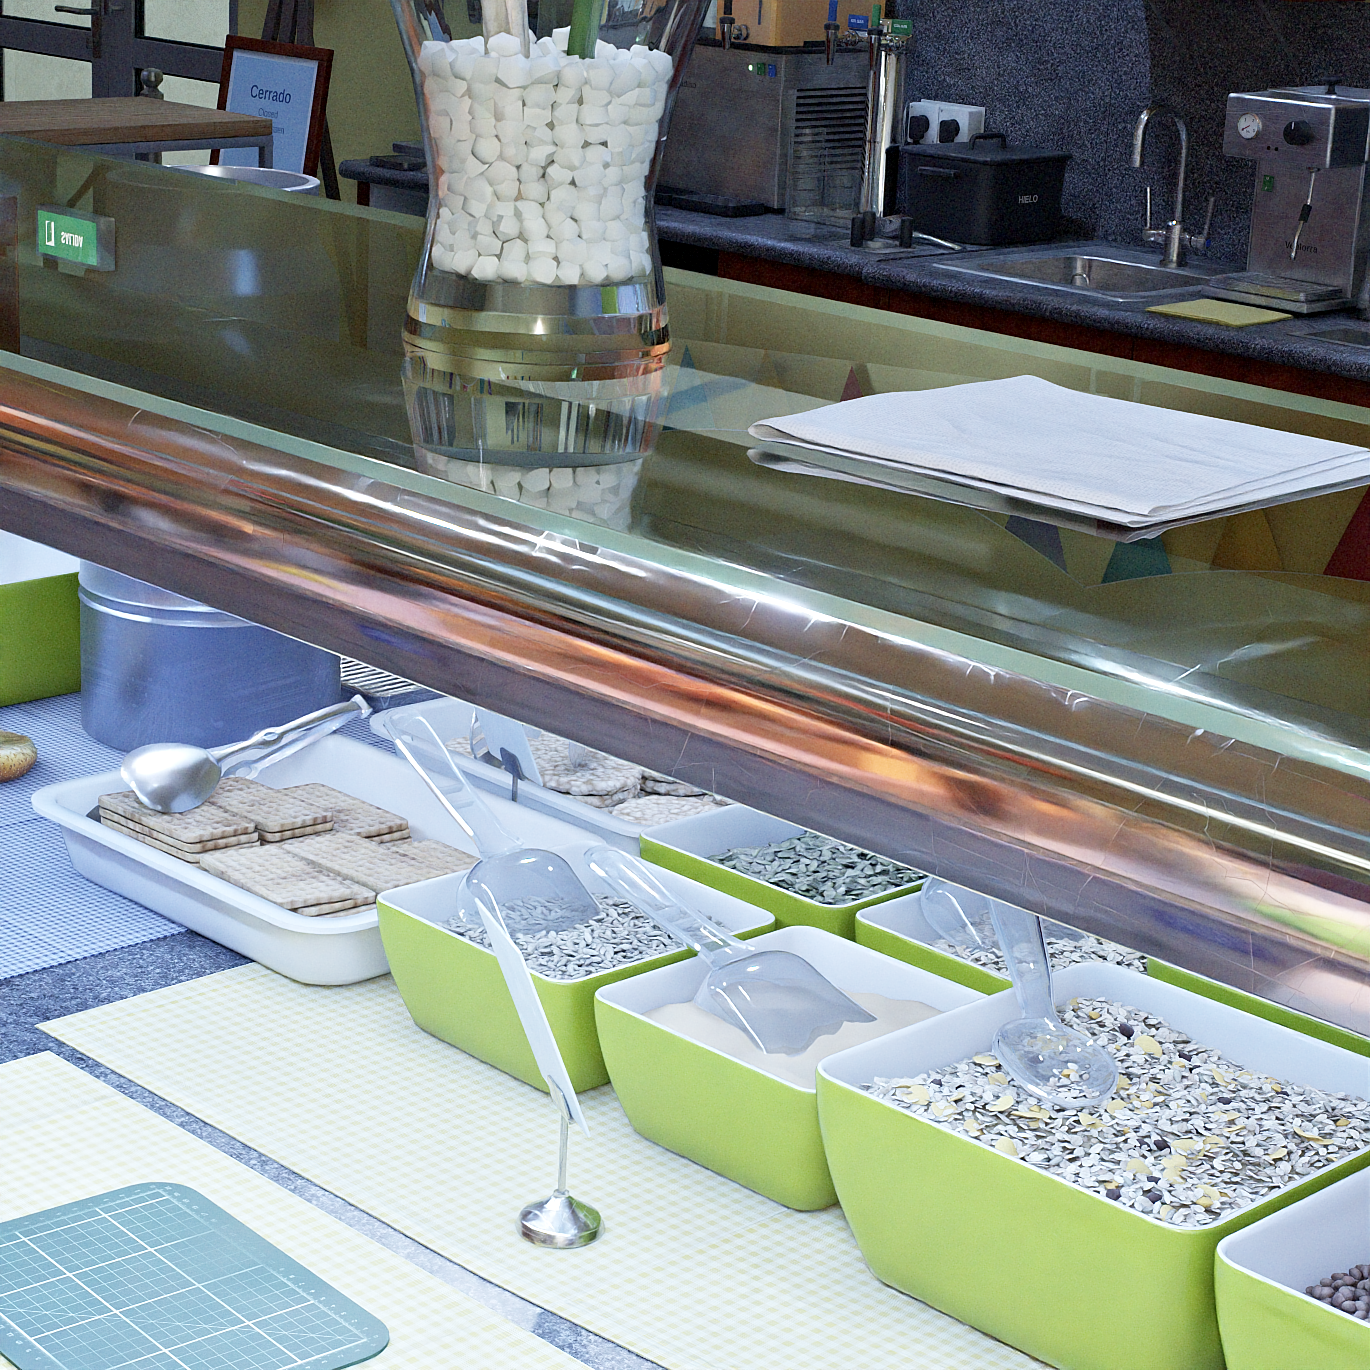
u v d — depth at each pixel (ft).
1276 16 17.916
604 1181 5.689
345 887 6.649
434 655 3.871
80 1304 5.117
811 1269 5.384
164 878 6.795
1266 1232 4.757
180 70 26.740
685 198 19.584
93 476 4.393
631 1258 5.391
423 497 3.927
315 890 6.597
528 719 3.753
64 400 4.493
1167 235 18.072
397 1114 5.934
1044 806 3.153
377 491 3.980
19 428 4.533
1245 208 18.308
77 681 8.537
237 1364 4.947
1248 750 3.016
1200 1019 5.664
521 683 3.751
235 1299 5.159
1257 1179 5.087
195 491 4.214
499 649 3.772
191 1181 5.603
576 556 3.702
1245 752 3.015
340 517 3.995
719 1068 5.575
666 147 20.202
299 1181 5.634
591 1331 5.129
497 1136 5.858
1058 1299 4.956
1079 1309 4.926
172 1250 5.321
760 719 3.446
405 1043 6.275
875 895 6.425
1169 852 3.041
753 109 19.552
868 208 19.440
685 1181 5.705
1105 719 3.131
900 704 3.298
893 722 3.300
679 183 20.169
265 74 23.018
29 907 6.926
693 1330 5.144
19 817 7.526
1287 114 16.292
